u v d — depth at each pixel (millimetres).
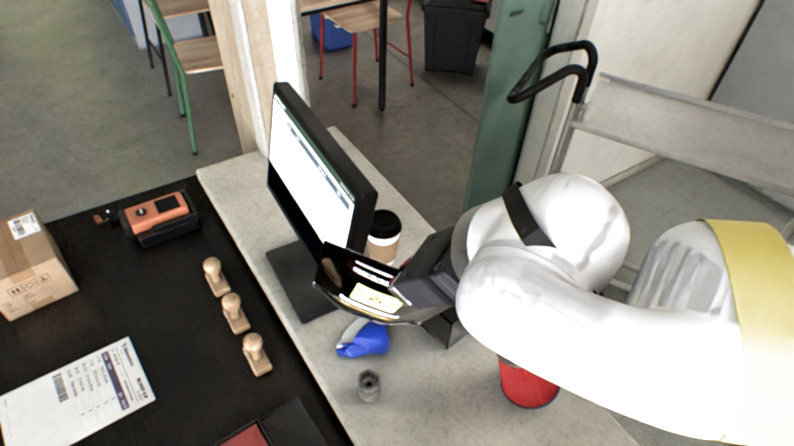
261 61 1022
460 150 2888
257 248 990
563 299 270
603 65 1976
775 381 236
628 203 2636
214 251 1085
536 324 273
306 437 819
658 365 247
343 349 829
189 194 1203
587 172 2484
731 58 2571
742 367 239
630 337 252
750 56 2441
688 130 1499
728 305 251
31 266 911
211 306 988
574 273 291
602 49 1905
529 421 774
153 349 919
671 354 245
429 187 2658
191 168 2681
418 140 2937
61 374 877
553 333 268
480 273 298
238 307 927
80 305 977
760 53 2401
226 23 1070
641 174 2806
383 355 841
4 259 919
